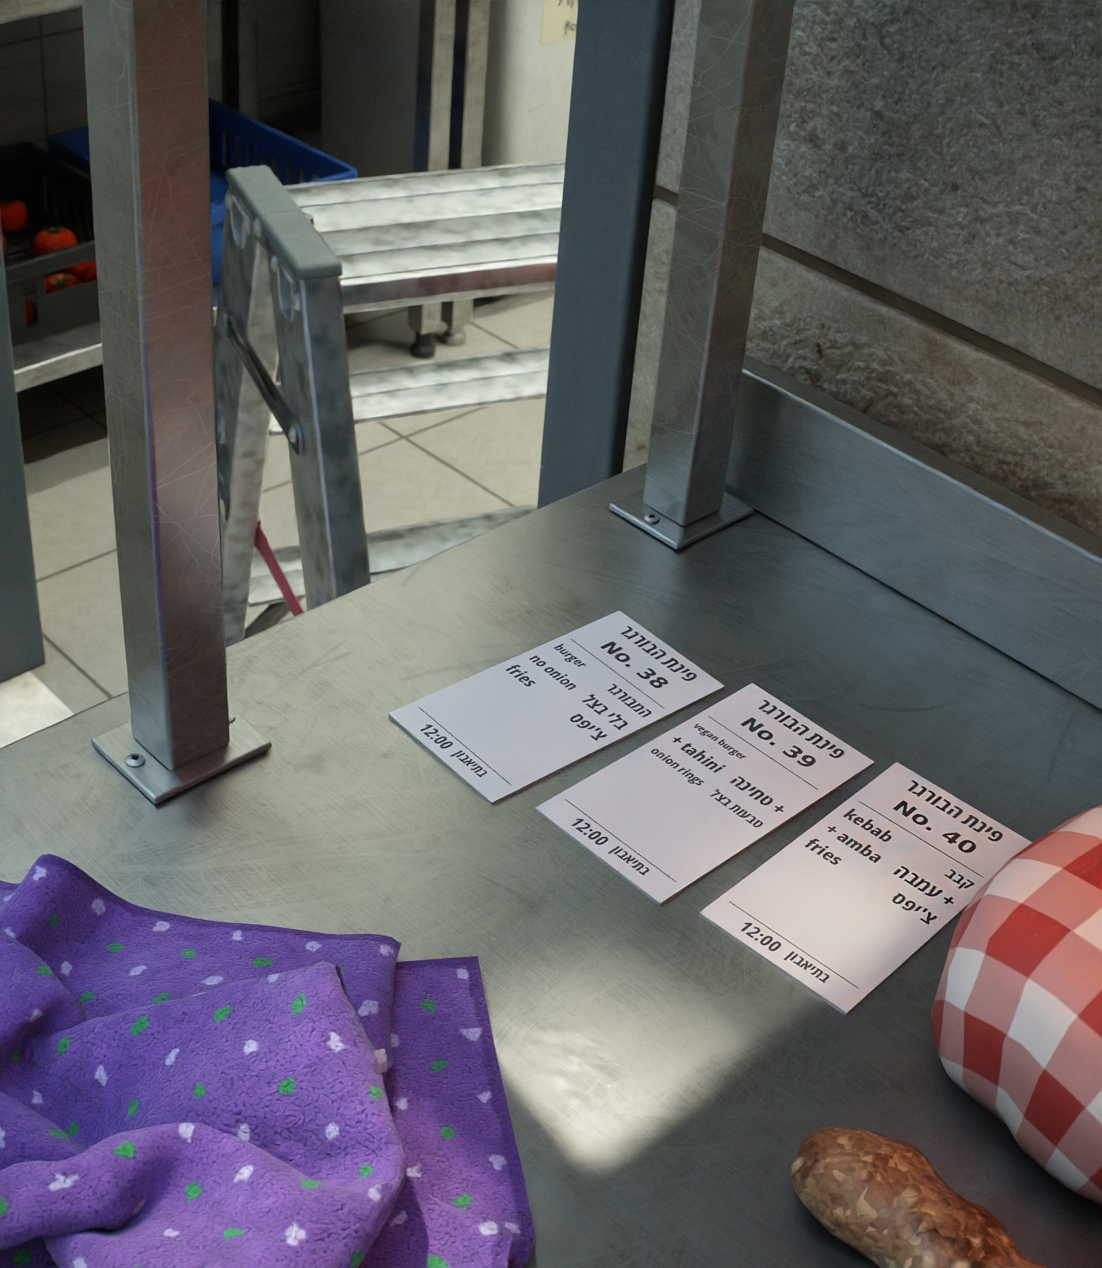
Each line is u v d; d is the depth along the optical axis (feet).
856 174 2.329
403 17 9.106
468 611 2.224
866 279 2.389
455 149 8.615
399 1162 1.397
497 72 8.755
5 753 1.936
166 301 1.604
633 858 1.878
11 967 1.577
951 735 2.098
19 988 1.555
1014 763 2.065
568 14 8.754
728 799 1.967
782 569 2.359
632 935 1.792
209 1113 1.449
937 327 2.346
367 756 1.984
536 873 1.854
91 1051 1.532
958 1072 1.613
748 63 2.022
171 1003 1.547
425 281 4.135
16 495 6.330
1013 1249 1.431
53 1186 1.320
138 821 1.867
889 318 2.378
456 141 8.586
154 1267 1.279
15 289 7.378
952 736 2.097
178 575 1.783
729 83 2.047
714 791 1.977
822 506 2.376
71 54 9.177
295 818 1.892
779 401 2.362
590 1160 1.560
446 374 5.294
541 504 3.062
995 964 1.560
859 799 1.985
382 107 9.533
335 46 9.622
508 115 8.876
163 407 1.663
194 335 1.647
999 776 2.043
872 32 2.220
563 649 2.169
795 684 2.156
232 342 4.677
